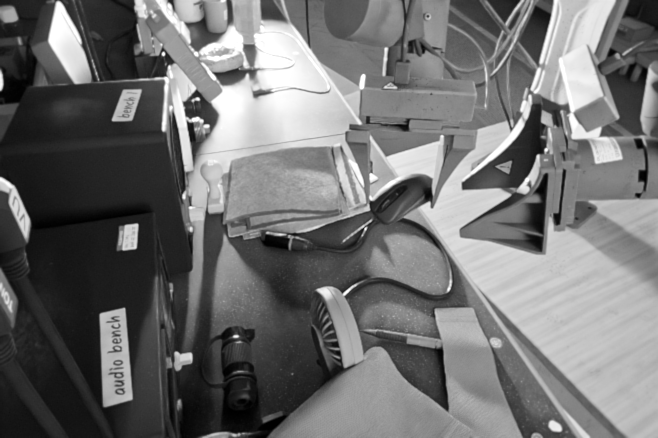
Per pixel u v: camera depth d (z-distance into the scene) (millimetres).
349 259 658
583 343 621
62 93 550
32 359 384
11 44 962
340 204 707
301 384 522
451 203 816
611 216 805
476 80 2626
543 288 686
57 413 353
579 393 576
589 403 567
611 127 2317
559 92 687
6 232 205
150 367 383
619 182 447
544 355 608
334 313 455
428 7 463
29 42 901
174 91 809
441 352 557
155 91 560
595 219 798
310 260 655
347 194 740
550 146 446
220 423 488
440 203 815
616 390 574
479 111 2381
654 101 415
